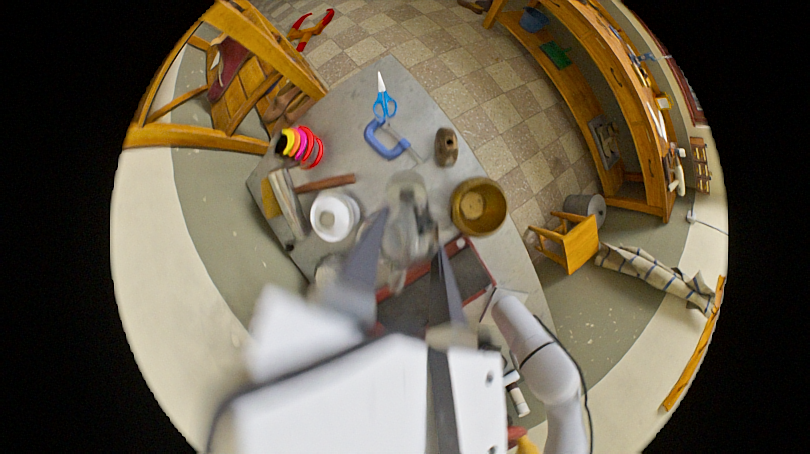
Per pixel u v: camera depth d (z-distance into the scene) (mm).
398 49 946
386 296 466
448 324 97
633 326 403
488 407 65
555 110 1075
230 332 189
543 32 708
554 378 212
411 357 59
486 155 1166
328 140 390
